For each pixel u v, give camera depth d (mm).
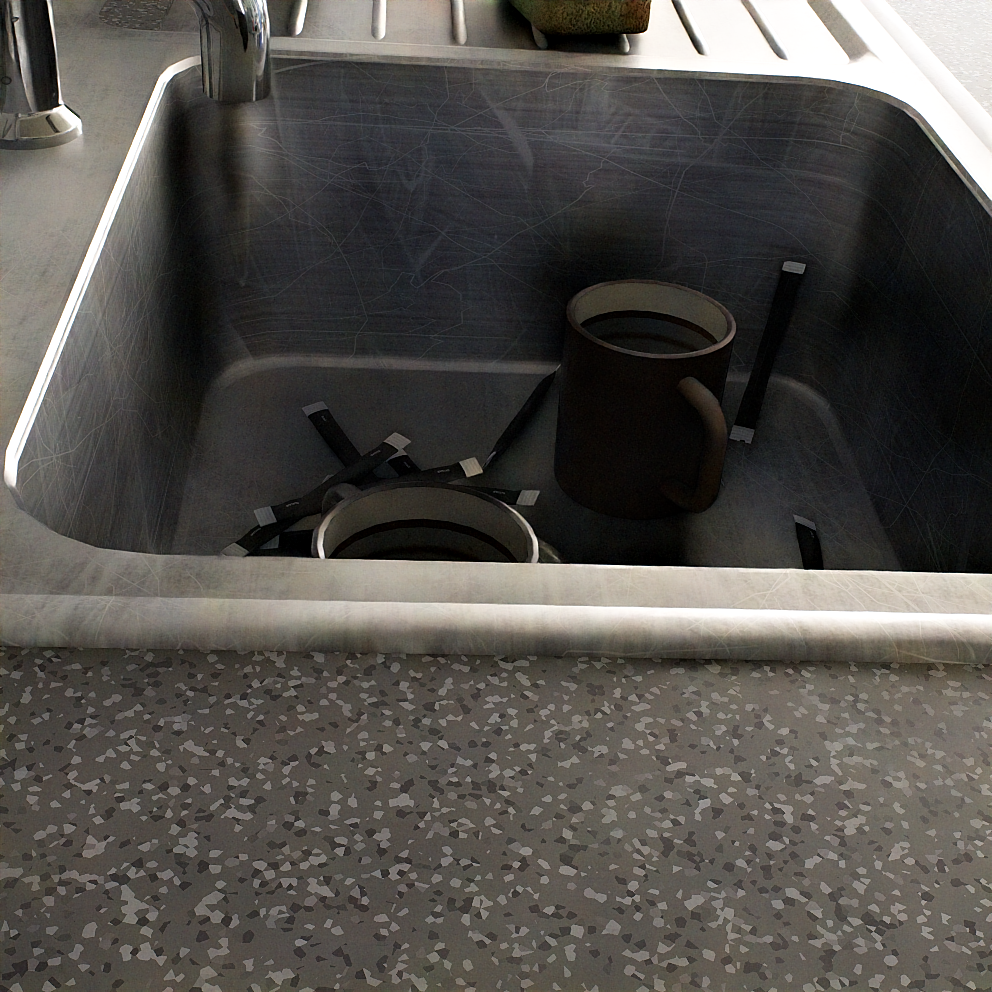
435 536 601
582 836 338
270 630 384
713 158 809
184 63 746
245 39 450
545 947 311
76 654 377
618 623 396
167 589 397
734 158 809
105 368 572
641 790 351
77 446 524
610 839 338
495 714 369
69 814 333
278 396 820
